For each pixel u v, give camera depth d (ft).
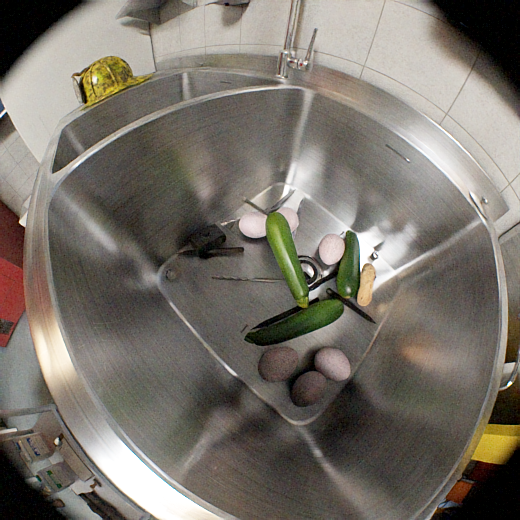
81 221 0.492
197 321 1.086
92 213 0.549
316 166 1.294
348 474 0.327
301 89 0.825
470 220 0.580
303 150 1.265
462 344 0.394
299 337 1.091
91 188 0.492
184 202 0.993
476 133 0.344
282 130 1.112
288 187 1.621
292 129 1.129
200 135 0.730
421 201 0.824
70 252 0.353
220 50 1.047
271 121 0.972
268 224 1.131
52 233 0.290
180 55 1.287
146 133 0.526
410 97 0.562
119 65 0.839
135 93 1.067
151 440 0.173
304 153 1.281
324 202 1.495
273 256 1.309
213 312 1.119
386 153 0.817
